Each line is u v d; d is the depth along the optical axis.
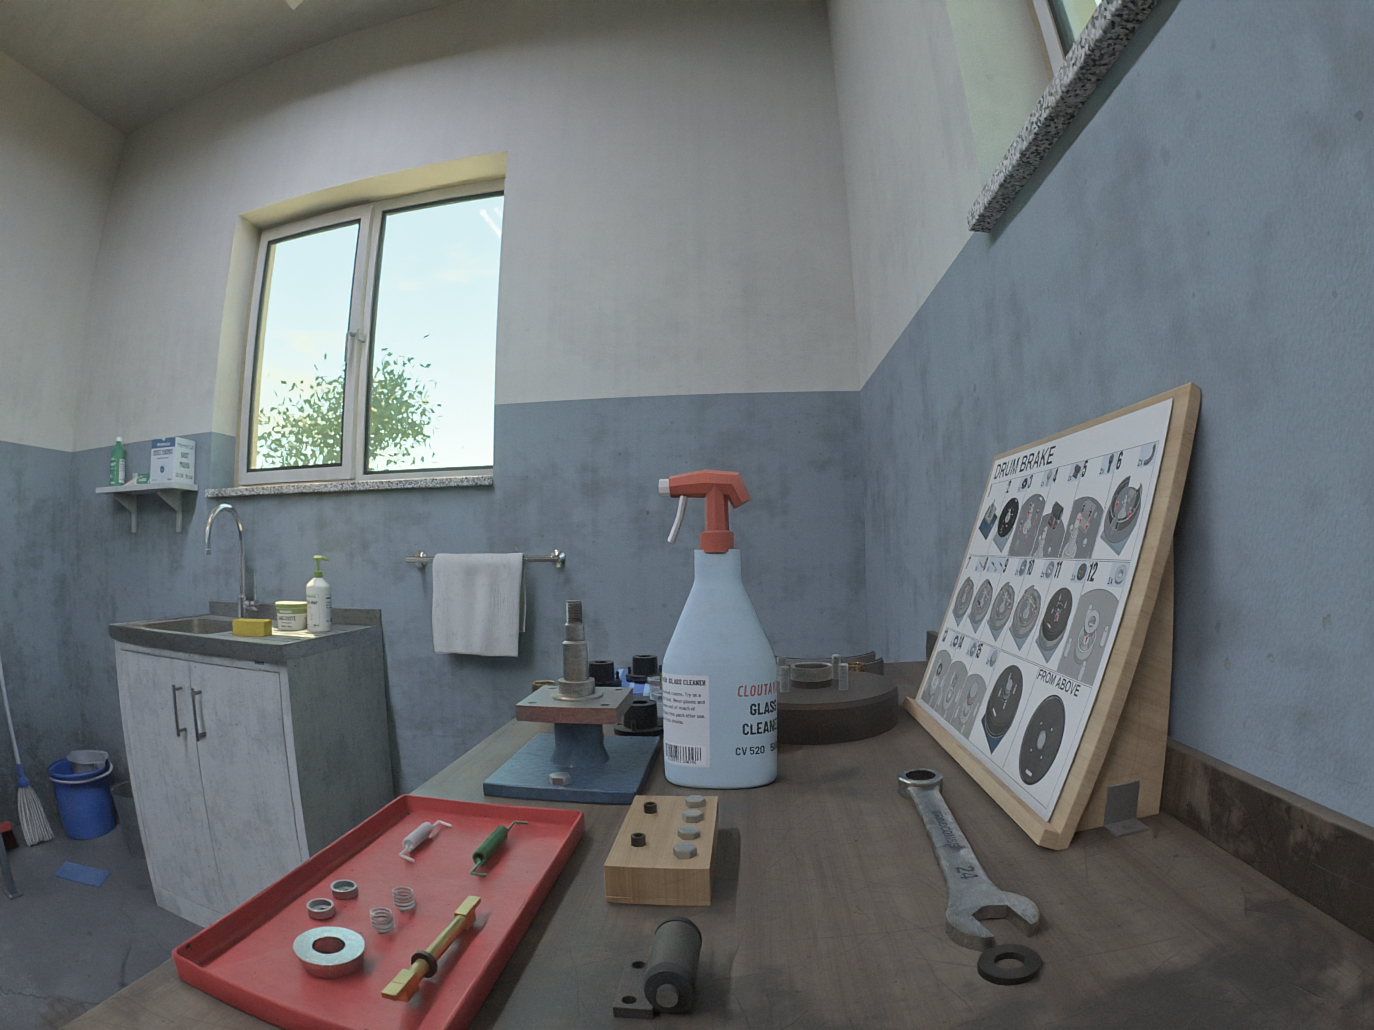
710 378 2.036
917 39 1.068
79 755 1.952
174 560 2.131
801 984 0.301
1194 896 0.300
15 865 1.278
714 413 2.031
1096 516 0.524
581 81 2.107
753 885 0.417
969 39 0.875
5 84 1.240
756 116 2.065
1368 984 0.140
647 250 2.065
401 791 2.039
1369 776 0.219
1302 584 0.305
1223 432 0.393
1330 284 0.259
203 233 2.189
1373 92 0.173
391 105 2.152
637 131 2.086
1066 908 0.332
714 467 2.024
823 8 2.072
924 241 1.194
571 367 2.062
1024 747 0.516
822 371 2.018
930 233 1.149
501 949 0.308
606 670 1.050
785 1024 0.268
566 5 2.128
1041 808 0.449
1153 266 0.467
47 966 0.909
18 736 1.693
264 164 2.182
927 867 0.421
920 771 0.580
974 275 0.936
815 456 2.009
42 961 0.912
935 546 1.223
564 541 2.041
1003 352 0.845
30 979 0.796
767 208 2.049
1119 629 0.436
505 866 0.431
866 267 1.796
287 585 2.092
